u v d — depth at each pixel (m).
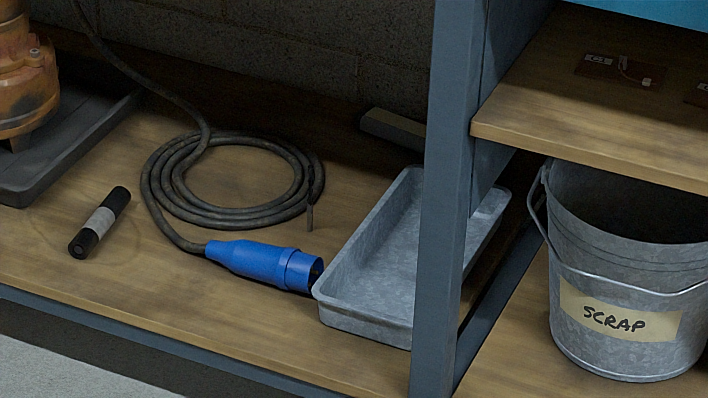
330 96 2.324
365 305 1.886
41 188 2.051
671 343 1.751
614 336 1.746
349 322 1.832
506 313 1.888
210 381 2.006
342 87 2.306
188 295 1.897
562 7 1.731
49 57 2.126
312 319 1.867
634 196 1.878
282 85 2.317
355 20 2.236
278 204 2.047
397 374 1.790
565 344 1.812
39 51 2.133
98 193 2.071
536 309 1.896
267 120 2.235
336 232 2.015
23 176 2.091
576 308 1.758
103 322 1.901
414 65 2.236
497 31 1.538
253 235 2.004
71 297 1.894
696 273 1.681
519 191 2.106
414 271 1.945
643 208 1.883
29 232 1.994
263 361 1.812
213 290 1.907
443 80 1.505
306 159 2.132
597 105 1.559
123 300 1.885
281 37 2.309
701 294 1.711
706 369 1.814
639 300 1.702
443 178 1.566
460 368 1.829
